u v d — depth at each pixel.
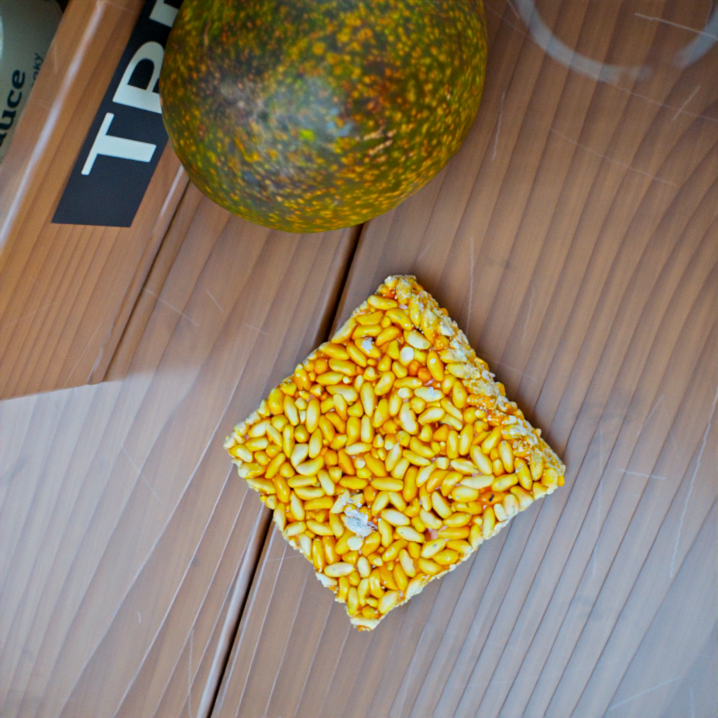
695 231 0.320
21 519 0.382
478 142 0.334
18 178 0.278
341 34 0.261
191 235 0.359
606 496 0.333
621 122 0.323
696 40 0.316
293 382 0.338
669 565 0.330
